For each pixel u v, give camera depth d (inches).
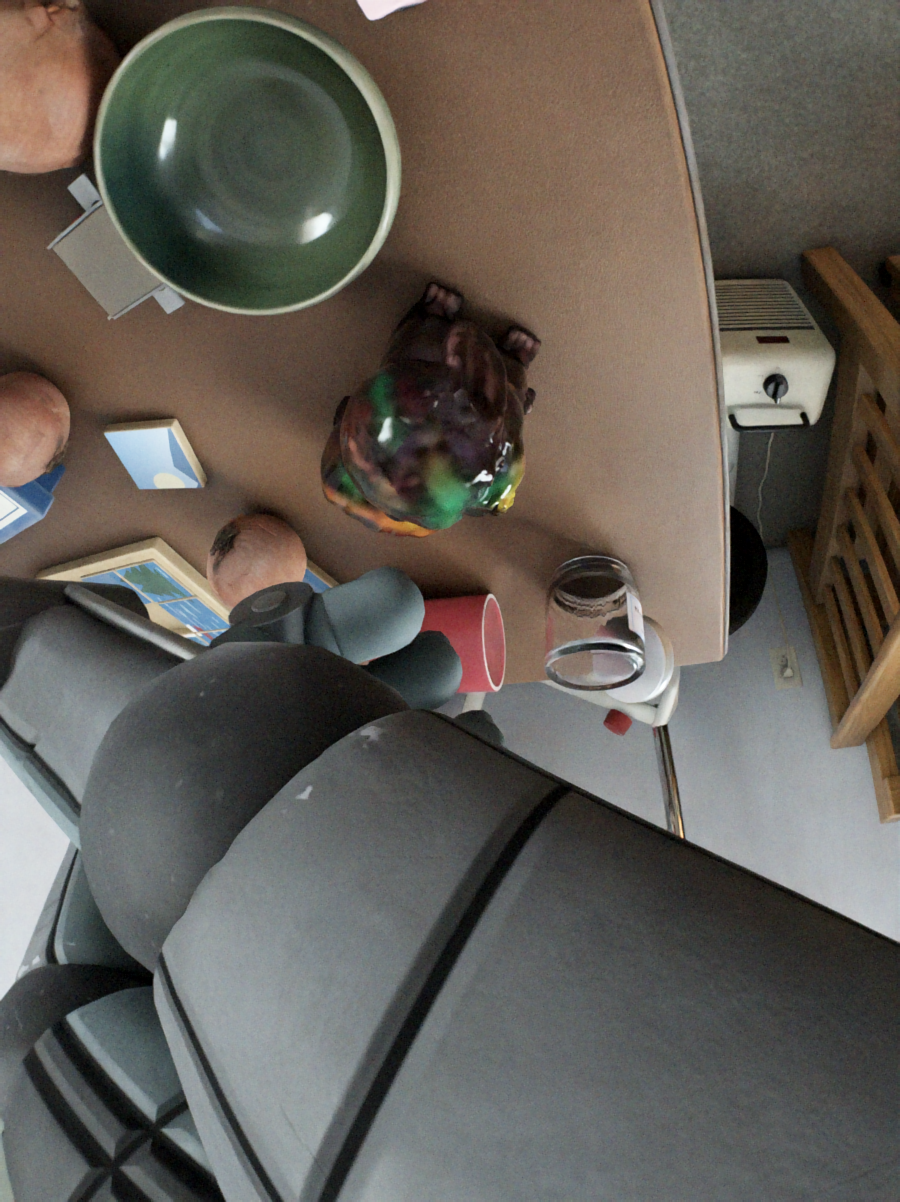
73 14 4.43
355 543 17.00
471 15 5.73
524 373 10.10
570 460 13.29
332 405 12.53
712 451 12.42
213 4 5.51
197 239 8.03
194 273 8.06
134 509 16.43
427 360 8.52
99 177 6.17
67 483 15.51
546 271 9.30
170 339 11.07
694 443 12.30
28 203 8.07
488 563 17.22
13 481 11.40
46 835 23.51
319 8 5.68
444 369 8.04
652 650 16.81
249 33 5.22
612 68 6.16
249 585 14.50
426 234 8.91
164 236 7.64
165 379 12.04
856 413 29.97
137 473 14.43
